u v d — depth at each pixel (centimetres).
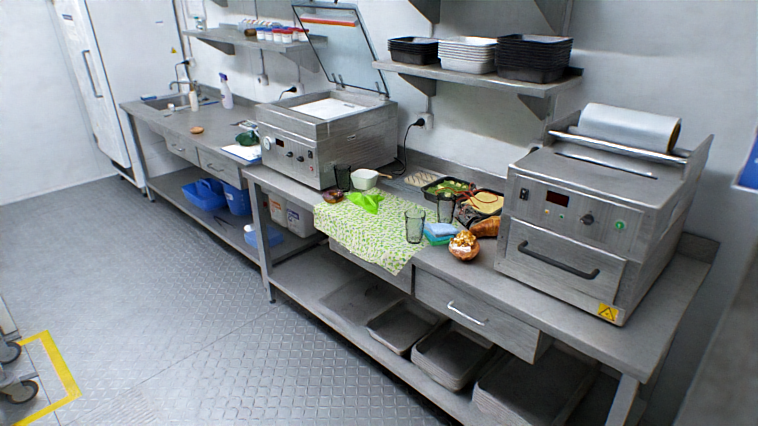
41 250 339.0
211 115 333.3
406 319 235.5
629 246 119.3
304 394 220.9
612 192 119.4
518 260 146.2
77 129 432.1
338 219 191.4
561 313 137.1
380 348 217.5
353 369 234.5
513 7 181.1
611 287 126.8
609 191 120.0
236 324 265.5
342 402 216.6
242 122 315.8
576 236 129.4
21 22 378.0
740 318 50.8
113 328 263.4
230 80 360.1
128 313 274.9
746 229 151.4
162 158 415.1
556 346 207.4
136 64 374.5
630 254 120.2
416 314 238.2
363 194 211.9
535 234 138.3
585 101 173.9
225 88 343.3
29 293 293.1
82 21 339.3
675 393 188.5
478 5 191.2
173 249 338.6
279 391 222.6
